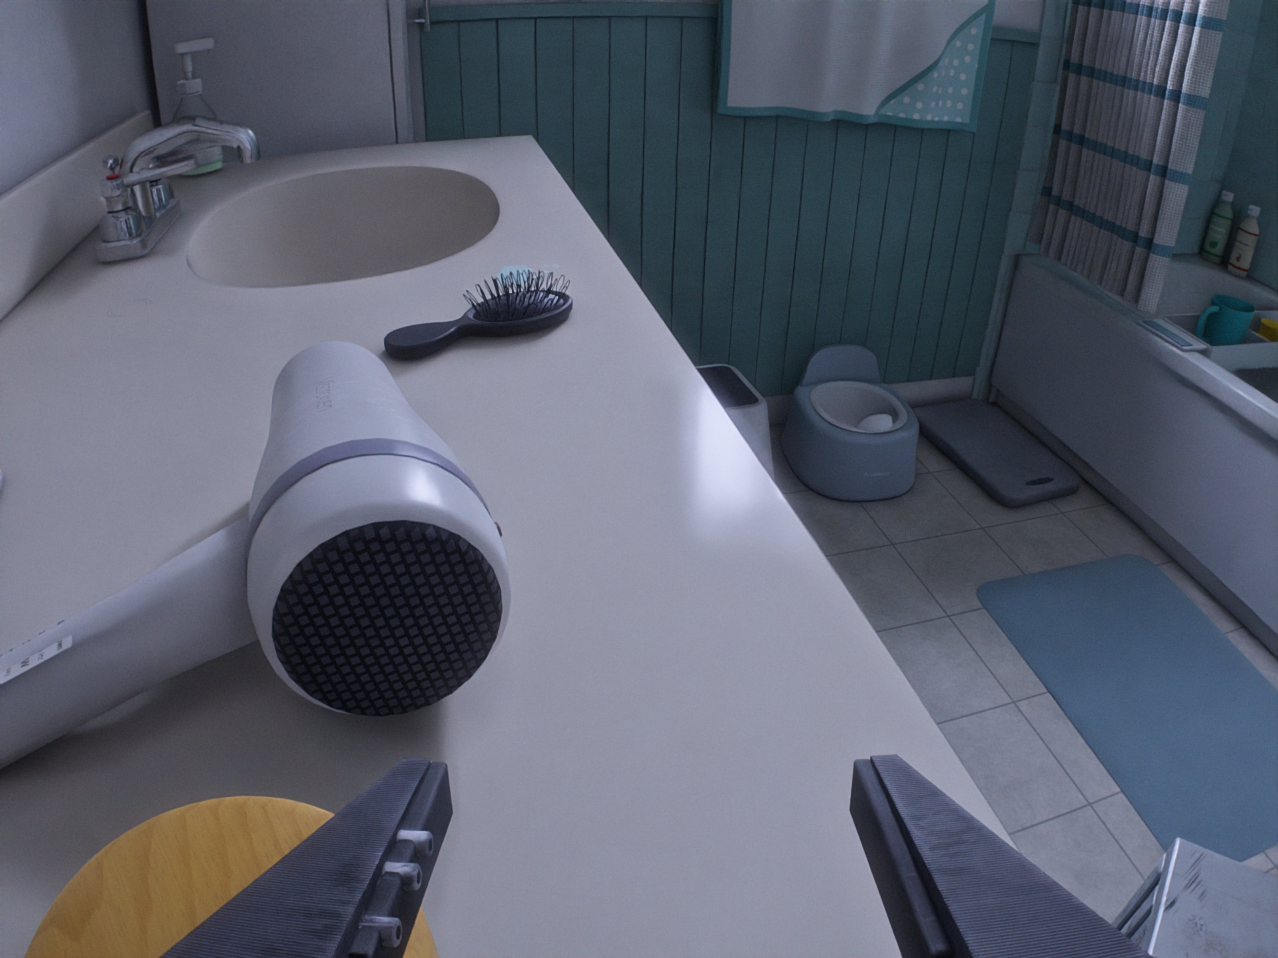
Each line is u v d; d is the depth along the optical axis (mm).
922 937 65
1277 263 1994
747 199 1806
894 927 73
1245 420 1447
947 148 1863
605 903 223
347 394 312
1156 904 374
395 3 1044
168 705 272
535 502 388
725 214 1812
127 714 266
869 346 2101
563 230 747
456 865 230
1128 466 1785
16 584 318
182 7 956
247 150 741
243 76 1033
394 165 994
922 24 1587
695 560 356
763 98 1611
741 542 368
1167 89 1464
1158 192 1564
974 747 1283
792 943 213
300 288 621
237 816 137
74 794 234
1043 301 2003
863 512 1834
